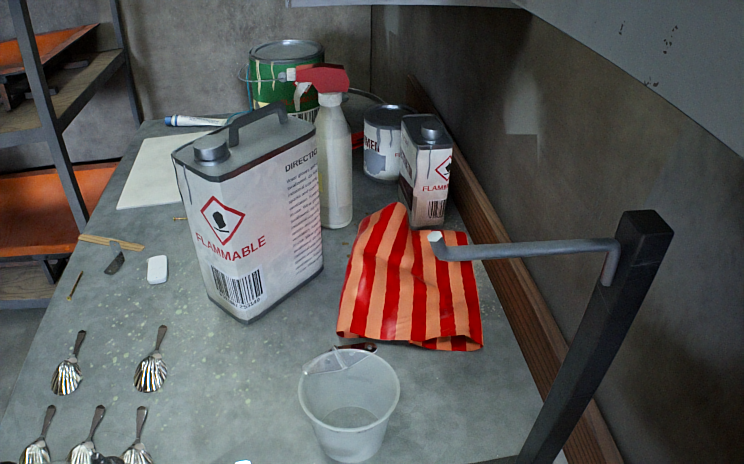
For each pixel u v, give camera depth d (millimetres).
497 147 790
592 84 492
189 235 840
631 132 435
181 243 822
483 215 769
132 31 1910
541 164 638
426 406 583
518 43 664
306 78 724
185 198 603
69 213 2067
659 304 411
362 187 965
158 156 1054
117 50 1890
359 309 673
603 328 292
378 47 1938
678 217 379
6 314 1814
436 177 796
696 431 355
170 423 551
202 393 588
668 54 127
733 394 315
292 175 625
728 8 100
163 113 2169
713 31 107
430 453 532
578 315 565
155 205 912
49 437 517
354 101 1732
